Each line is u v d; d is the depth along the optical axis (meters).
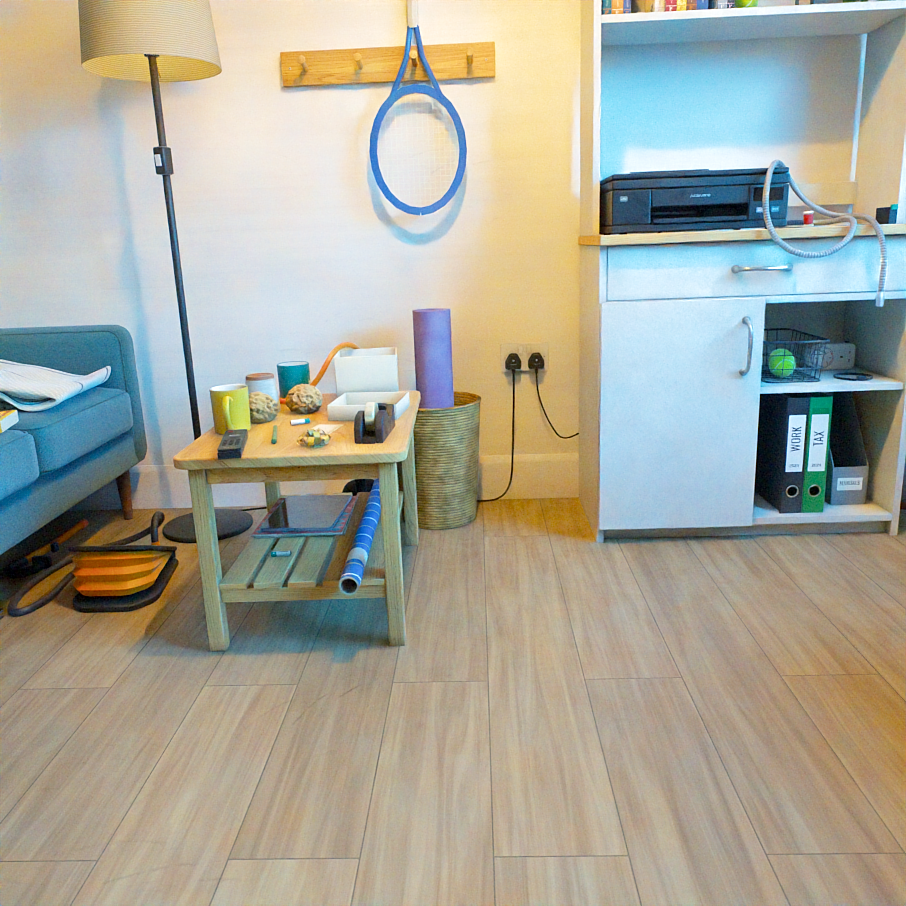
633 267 1.975
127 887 1.047
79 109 2.311
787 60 2.223
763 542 2.118
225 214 2.374
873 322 2.186
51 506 1.945
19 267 2.431
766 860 1.051
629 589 1.868
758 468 2.299
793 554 2.032
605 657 1.571
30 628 1.789
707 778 1.212
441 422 2.204
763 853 1.062
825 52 2.216
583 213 2.238
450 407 2.197
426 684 1.500
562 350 2.446
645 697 1.431
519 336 2.439
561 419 2.500
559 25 2.218
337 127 2.303
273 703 1.457
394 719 1.394
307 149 2.320
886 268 1.873
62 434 1.948
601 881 1.027
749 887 1.008
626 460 2.079
